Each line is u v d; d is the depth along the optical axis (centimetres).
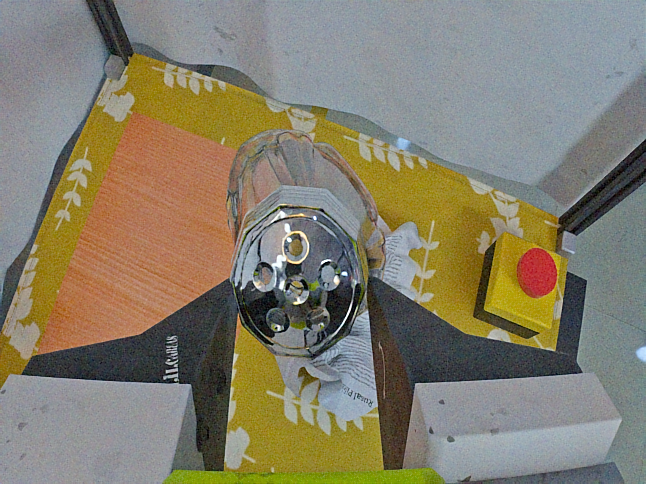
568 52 34.4
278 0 40.5
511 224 51.8
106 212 49.7
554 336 48.8
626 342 127.6
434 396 7.9
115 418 7.2
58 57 45.1
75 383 7.8
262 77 52.4
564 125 42.2
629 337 128.0
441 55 40.7
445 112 46.7
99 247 48.7
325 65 47.7
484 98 42.4
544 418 7.4
